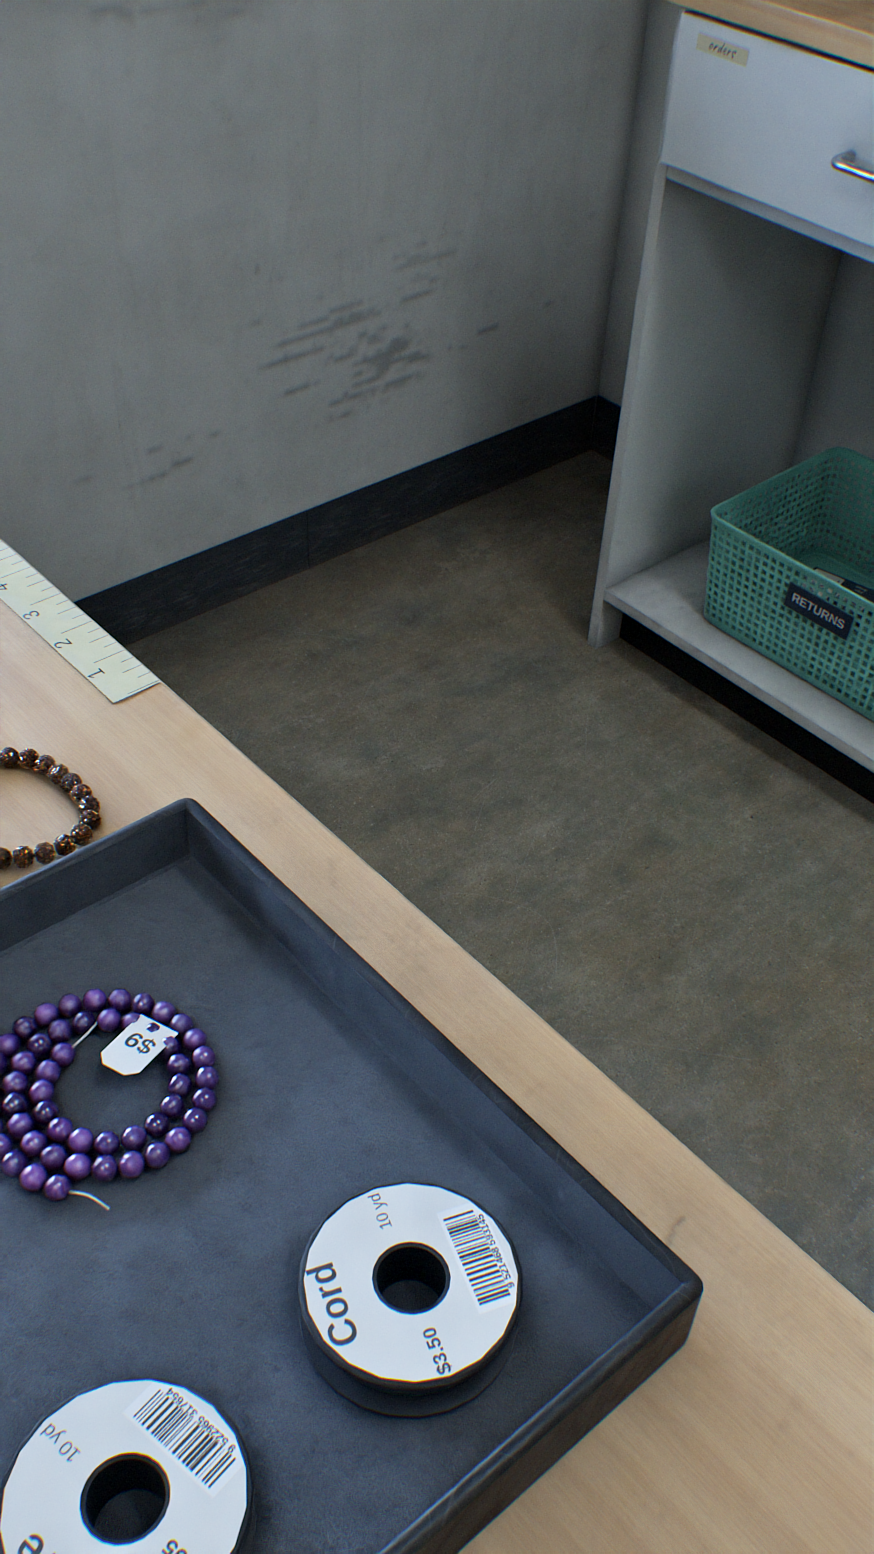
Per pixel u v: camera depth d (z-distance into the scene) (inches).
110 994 17.84
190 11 65.35
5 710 22.37
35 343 69.03
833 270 80.25
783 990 66.11
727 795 75.83
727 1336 15.35
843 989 66.33
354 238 78.50
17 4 60.14
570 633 85.85
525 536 93.50
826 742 73.87
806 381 84.55
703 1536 13.83
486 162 81.92
